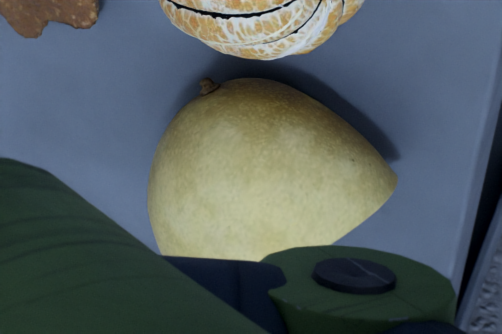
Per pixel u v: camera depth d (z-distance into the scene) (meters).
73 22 0.400
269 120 0.363
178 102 0.419
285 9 0.312
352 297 0.092
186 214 0.364
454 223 0.405
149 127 0.431
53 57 0.429
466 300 0.478
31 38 0.427
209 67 0.405
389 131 0.392
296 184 0.356
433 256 0.417
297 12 0.313
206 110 0.369
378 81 0.382
